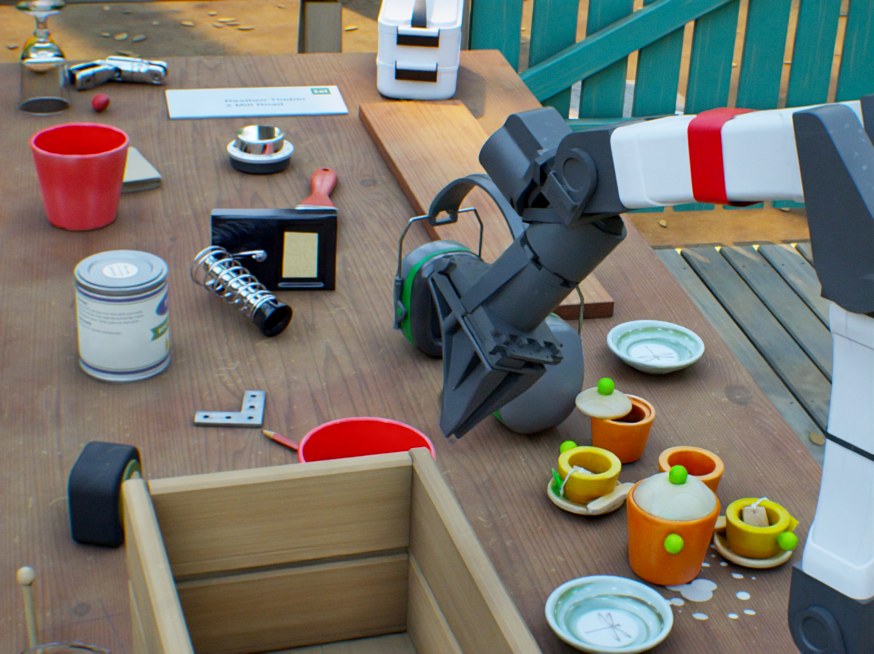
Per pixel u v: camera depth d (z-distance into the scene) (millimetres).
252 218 1704
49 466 1417
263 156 2024
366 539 1160
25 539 1319
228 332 1664
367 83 2360
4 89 2225
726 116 1081
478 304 1242
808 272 3803
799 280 3760
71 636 1217
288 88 2302
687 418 1596
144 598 1022
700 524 1314
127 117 2167
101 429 1479
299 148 2118
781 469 1528
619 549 1391
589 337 1726
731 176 1076
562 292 1243
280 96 2271
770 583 1366
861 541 1067
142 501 1068
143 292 1524
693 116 1137
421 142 2120
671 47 3665
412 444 1344
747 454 1546
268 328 1659
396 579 1185
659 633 1263
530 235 1234
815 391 3300
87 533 1309
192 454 1458
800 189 1022
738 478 1508
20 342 1606
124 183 1943
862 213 973
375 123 2167
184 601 1128
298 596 1161
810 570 1098
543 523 1415
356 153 2119
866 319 1008
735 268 3797
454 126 2181
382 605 1191
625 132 1132
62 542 1321
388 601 1192
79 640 1214
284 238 1727
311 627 1178
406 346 1673
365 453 1361
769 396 3267
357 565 1167
